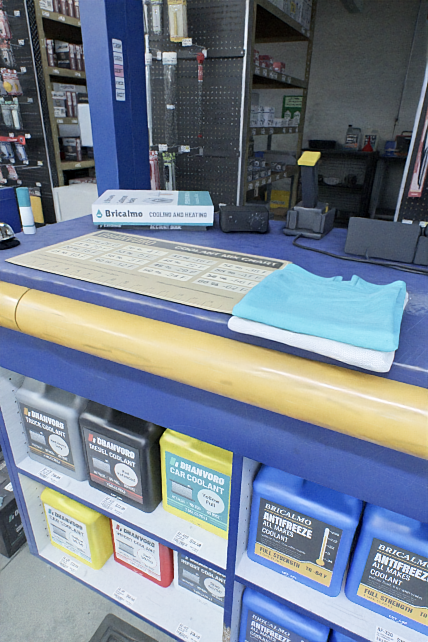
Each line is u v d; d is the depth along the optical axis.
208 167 2.435
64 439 0.926
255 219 0.925
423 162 1.831
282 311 0.497
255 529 0.766
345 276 0.709
